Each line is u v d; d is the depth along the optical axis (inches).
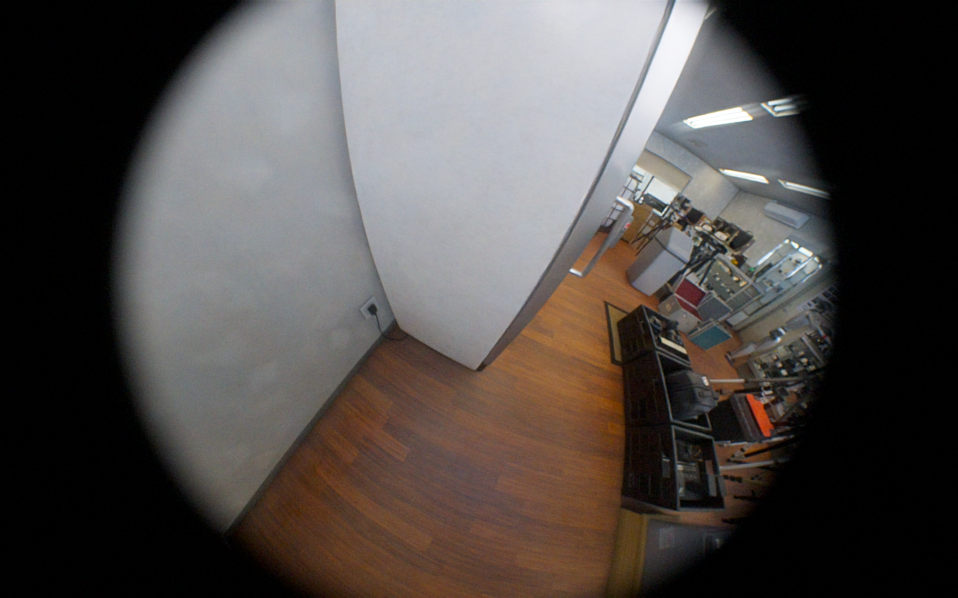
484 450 21.30
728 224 33.98
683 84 27.27
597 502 14.06
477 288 14.53
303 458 13.57
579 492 15.79
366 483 14.29
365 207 14.12
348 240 16.67
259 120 4.52
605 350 38.42
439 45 4.24
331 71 6.12
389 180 10.96
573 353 37.04
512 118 5.84
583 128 4.93
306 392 15.73
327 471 13.66
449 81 5.42
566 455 20.81
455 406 26.24
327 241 14.11
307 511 8.53
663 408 18.45
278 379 11.56
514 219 9.26
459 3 2.72
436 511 13.46
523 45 3.52
